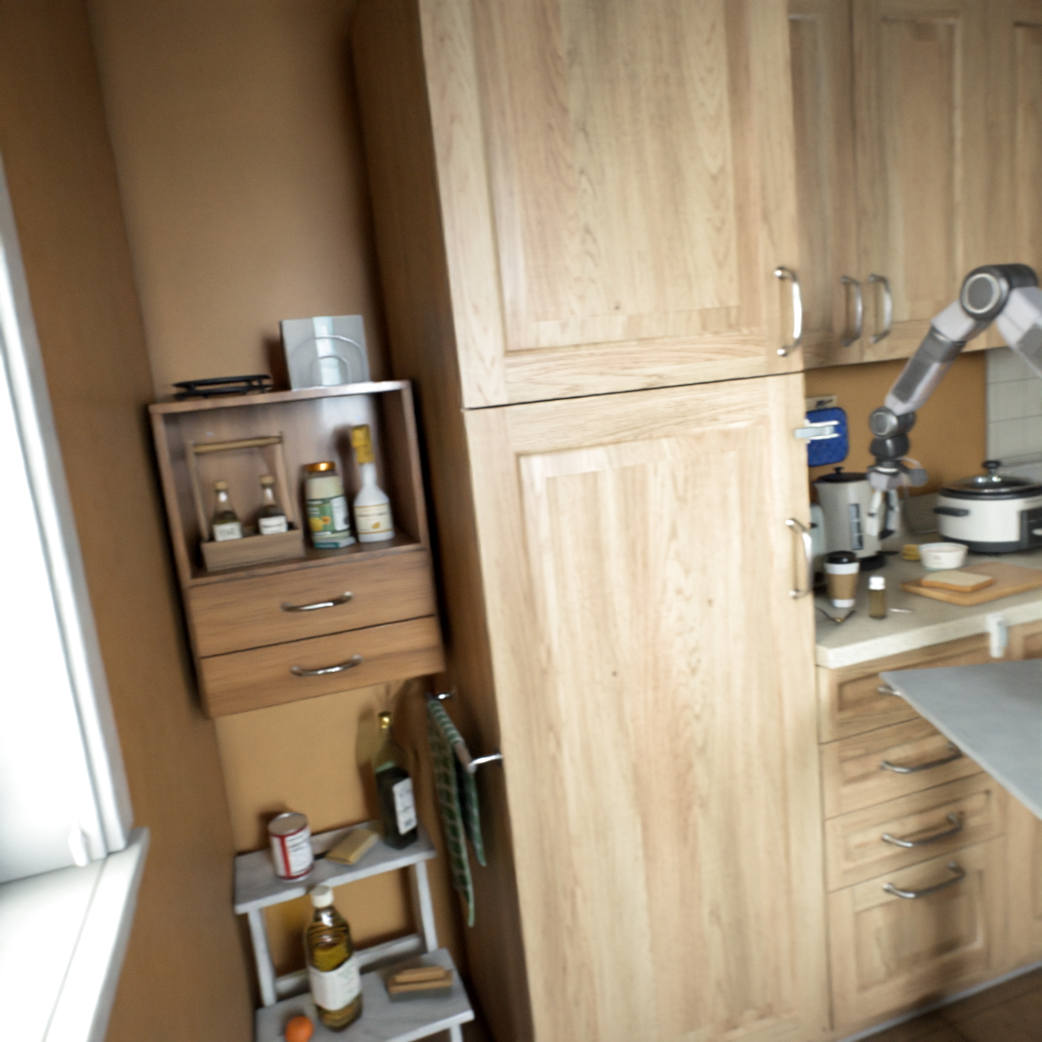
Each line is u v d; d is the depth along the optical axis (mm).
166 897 963
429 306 1310
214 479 1652
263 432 1669
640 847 1396
